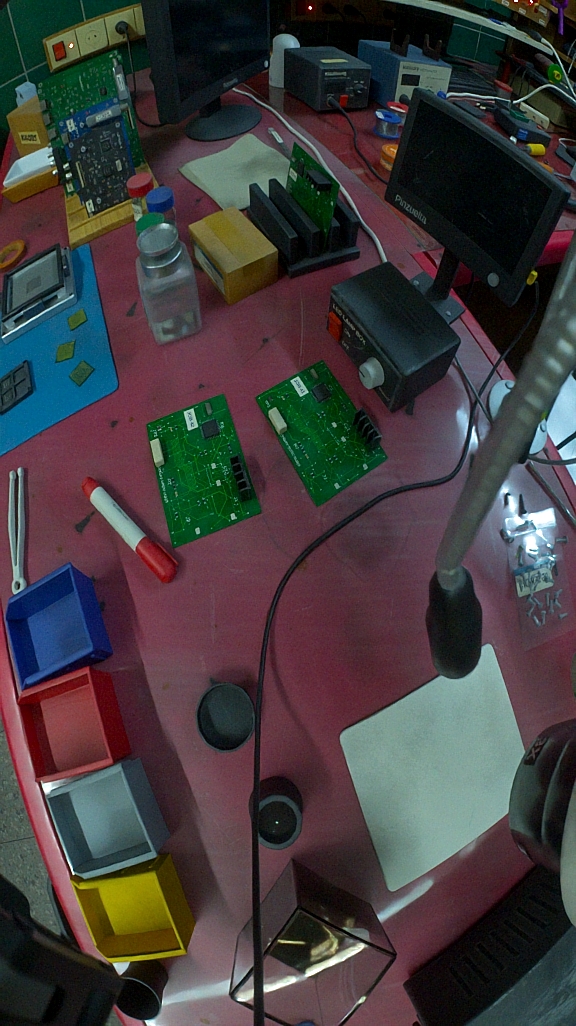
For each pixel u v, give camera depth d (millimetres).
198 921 221
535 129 628
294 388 374
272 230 426
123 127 442
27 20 526
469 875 222
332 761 266
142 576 318
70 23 601
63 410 374
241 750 271
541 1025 90
